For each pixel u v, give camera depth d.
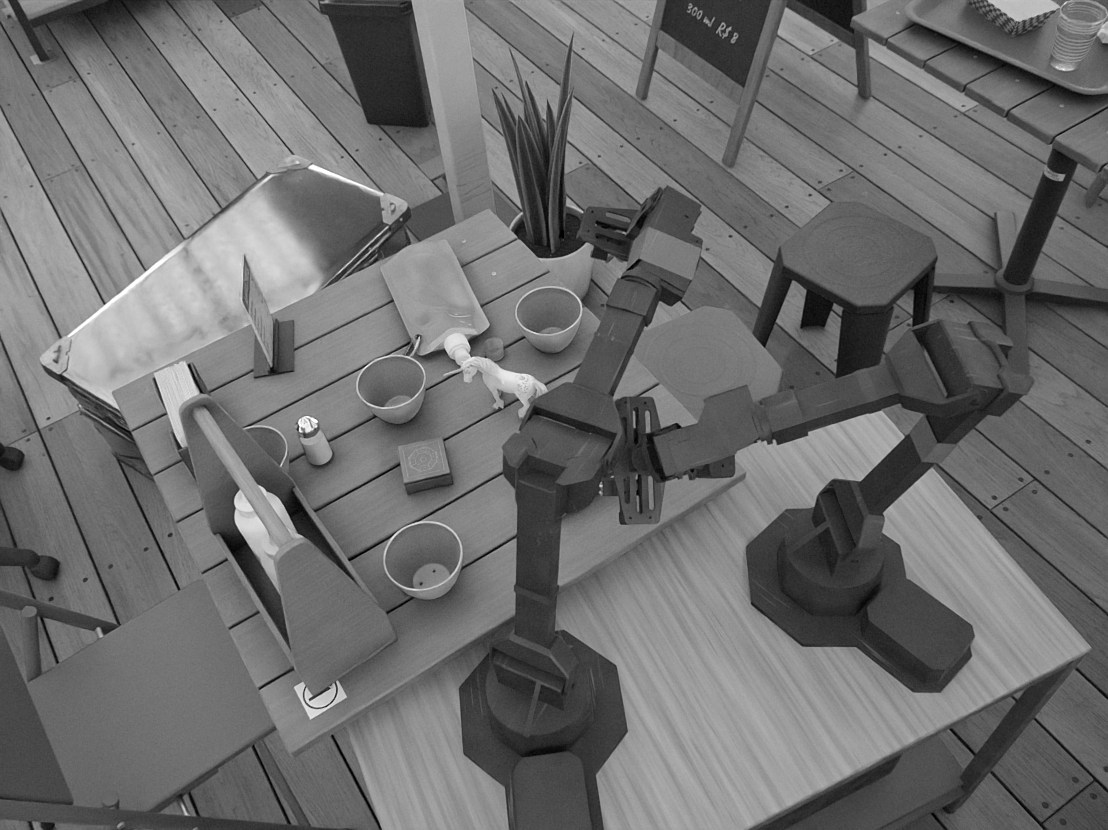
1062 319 2.464
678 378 1.878
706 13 2.812
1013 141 2.878
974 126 2.932
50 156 3.239
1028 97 1.834
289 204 2.442
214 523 1.317
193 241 2.390
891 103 3.030
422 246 1.675
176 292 2.288
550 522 0.995
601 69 3.265
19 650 2.162
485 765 1.230
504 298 1.639
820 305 2.445
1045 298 2.472
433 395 1.527
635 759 1.228
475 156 2.567
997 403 0.999
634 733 1.247
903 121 2.974
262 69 3.437
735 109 3.077
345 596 1.148
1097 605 2.016
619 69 3.257
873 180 2.828
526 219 2.476
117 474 2.428
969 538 1.369
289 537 1.053
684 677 1.285
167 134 3.256
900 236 2.053
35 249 2.965
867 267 2.008
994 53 1.882
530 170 2.311
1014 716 1.452
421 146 3.101
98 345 2.207
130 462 2.423
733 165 2.906
